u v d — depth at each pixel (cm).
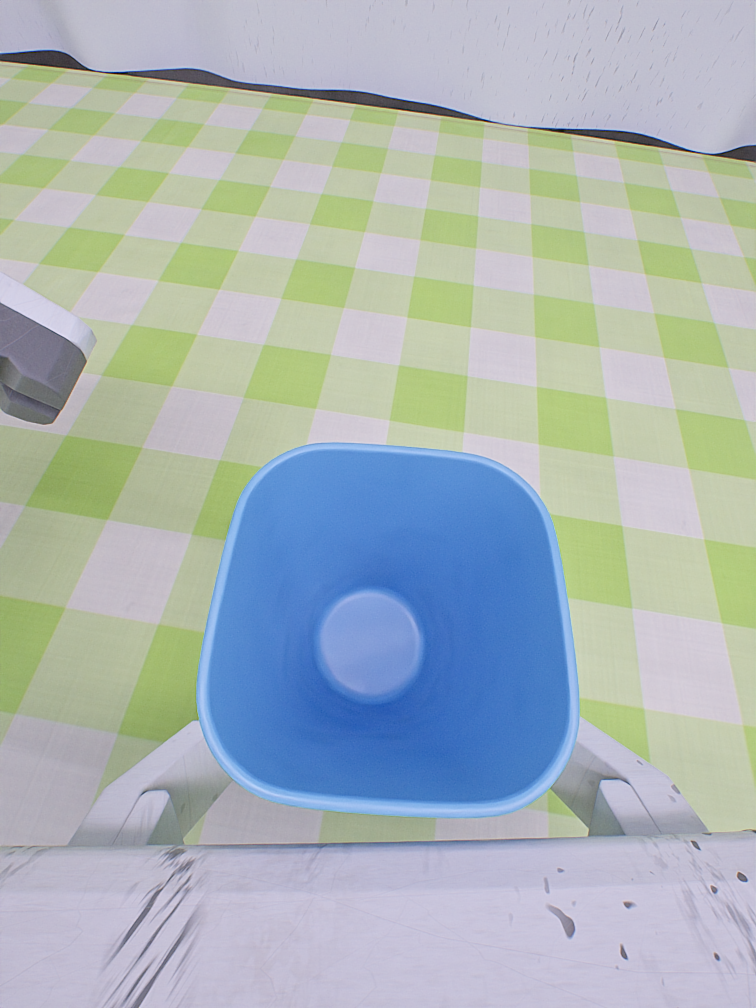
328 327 23.2
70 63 128.6
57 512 17.6
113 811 6.8
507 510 8.5
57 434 19.3
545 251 27.3
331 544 12.0
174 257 25.3
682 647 16.4
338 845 5.6
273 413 20.4
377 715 12.3
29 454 18.8
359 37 33.3
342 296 24.4
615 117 34.8
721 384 22.8
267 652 9.2
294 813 13.4
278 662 10.1
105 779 13.6
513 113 34.3
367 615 16.1
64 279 24.0
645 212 30.1
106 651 15.3
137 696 14.7
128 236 26.0
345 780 6.2
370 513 10.5
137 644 15.5
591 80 32.4
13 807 13.1
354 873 5.2
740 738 15.0
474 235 27.7
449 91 34.8
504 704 8.1
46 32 36.6
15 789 13.3
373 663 15.3
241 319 23.2
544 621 7.2
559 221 29.0
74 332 6.3
